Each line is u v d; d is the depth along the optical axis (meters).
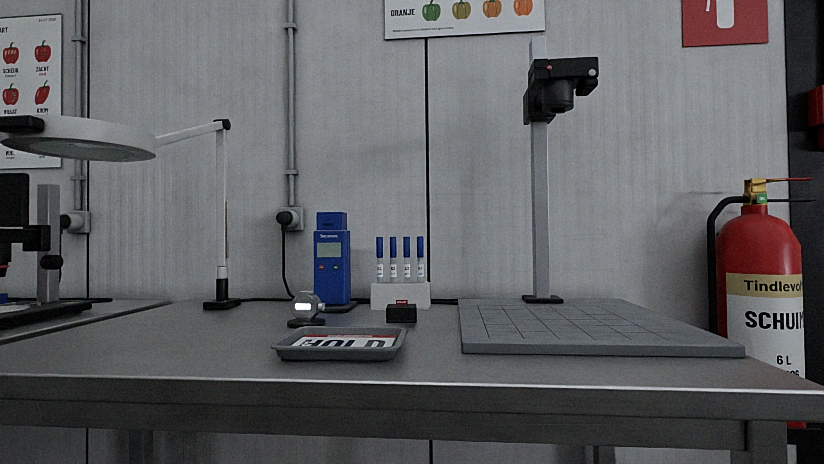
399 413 0.536
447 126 1.137
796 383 0.479
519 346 0.604
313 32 1.177
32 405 0.585
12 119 0.547
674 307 1.074
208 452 1.184
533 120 0.971
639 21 1.095
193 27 1.211
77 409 0.578
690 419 0.503
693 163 1.076
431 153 1.139
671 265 1.076
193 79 1.208
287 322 0.815
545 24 1.117
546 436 0.519
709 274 0.981
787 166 1.055
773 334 0.898
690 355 0.582
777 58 1.061
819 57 1.049
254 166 1.186
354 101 1.162
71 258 1.234
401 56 1.152
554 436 0.518
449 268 1.129
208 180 1.198
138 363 0.584
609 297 1.089
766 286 0.904
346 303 0.991
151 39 1.222
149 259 1.211
